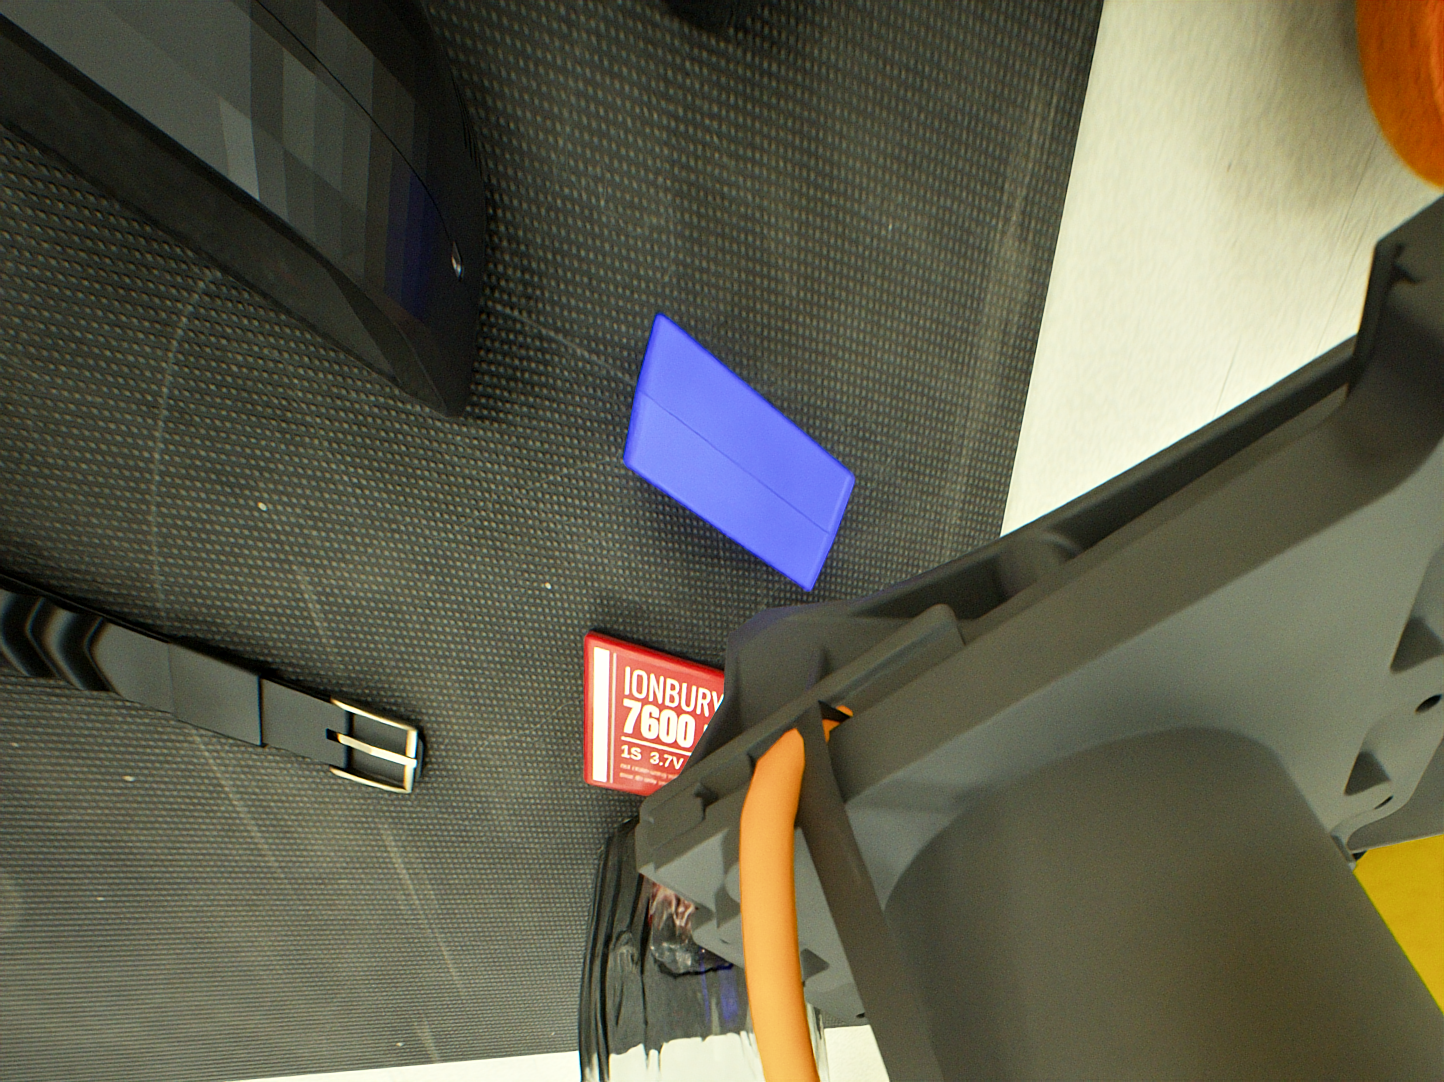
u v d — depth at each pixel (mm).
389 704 190
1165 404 201
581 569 182
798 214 151
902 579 208
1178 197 171
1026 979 54
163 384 140
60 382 136
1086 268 175
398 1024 260
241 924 217
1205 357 197
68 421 140
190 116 84
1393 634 53
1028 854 57
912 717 57
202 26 81
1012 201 160
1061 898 54
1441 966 863
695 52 133
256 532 159
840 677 68
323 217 94
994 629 55
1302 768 68
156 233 128
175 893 205
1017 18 142
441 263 111
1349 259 191
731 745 74
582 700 204
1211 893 50
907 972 70
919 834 65
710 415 135
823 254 157
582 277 148
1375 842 734
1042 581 68
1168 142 164
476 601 180
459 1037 272
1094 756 57
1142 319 186
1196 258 181
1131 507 72
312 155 90
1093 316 182
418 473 160
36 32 78
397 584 173
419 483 162
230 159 87
